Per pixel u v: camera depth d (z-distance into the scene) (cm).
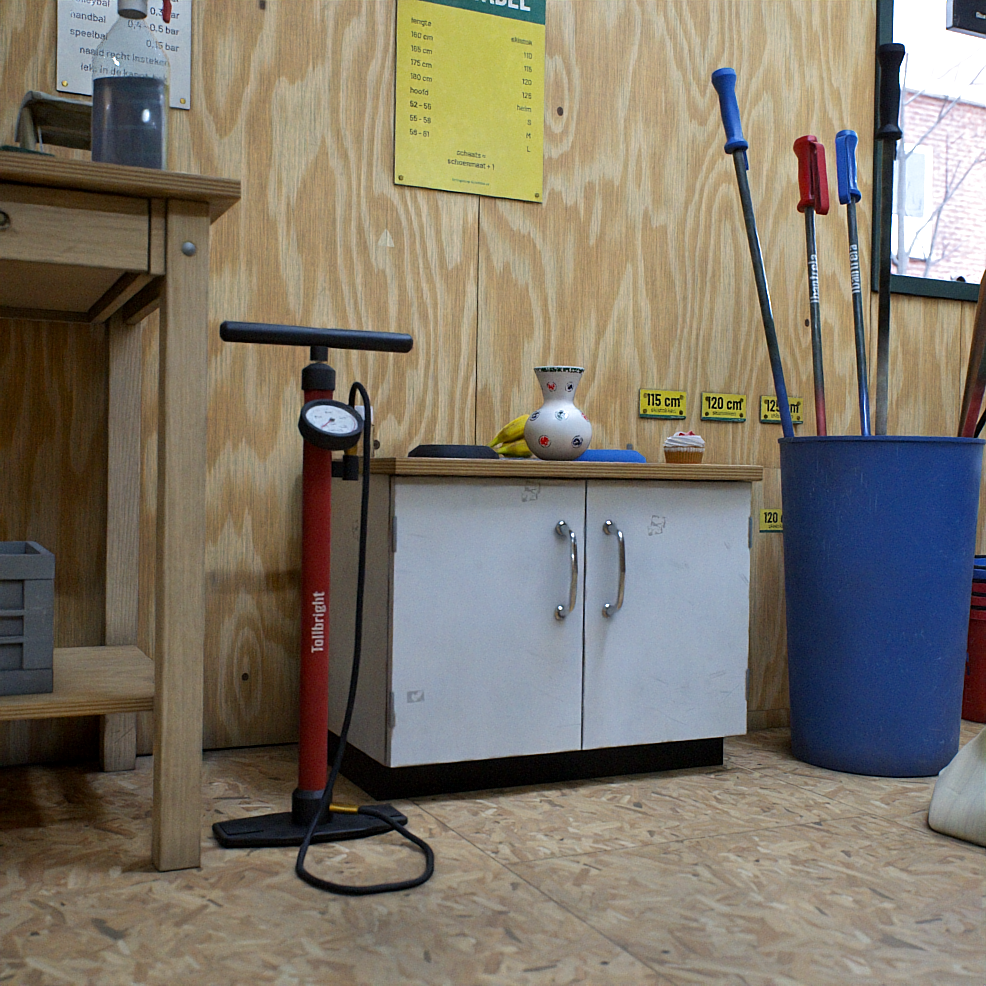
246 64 202.8
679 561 187.3
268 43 204.3
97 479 193.6
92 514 193.3
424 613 169.1
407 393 216.1
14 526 188.4
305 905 130.5
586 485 180.2
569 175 229.5
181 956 116.1
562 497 178.3
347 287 211.0
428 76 216.3
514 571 175.1
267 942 120.0
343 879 139.1
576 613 179.6
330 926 124.5
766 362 250.0
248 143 203.1
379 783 173.0
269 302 205.1
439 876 140.7
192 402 141.1
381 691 170.5
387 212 213.9
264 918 126.5
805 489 197.6
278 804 170.4
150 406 196.9
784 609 229.9
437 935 122.6
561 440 184.8
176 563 140.6
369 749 174.9
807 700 199.6
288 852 148.7
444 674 170.6
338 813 156.3
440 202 218.2
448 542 170.5
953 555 191.6
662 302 238.9
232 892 134.2
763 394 249.8
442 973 113.2
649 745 192.6
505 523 174.3
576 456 188.0
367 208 212.3
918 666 190.8
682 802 175.0
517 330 225.3
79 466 192.4
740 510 192.1
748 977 113.4
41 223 134.2
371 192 212.6
